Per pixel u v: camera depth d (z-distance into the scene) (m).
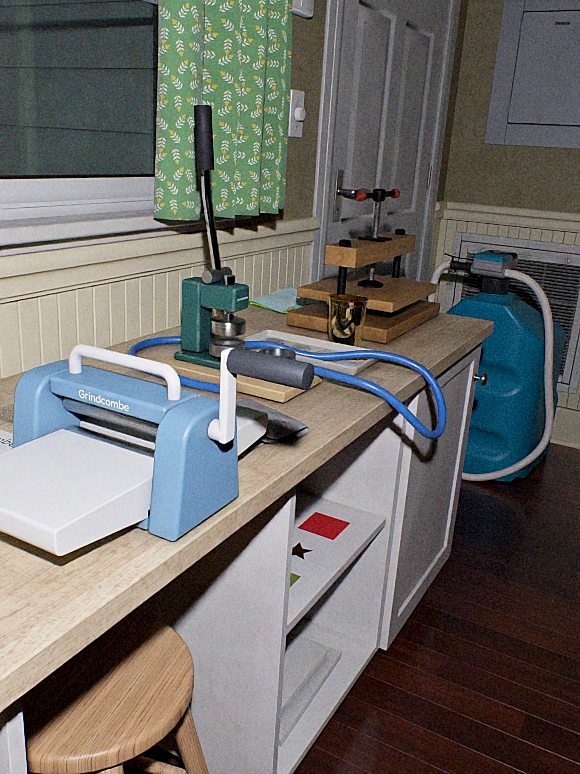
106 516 0.673
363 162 2.277
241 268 1.767
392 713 1.540
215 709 1.214
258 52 1.399
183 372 1.202
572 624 1.871
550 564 2.141
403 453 1.452
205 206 1.170
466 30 2.834
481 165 2.936
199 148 1.141
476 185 2.966
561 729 1.524
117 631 1.048
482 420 2.618
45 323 1.250
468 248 3.036
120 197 1.462
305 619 1.663
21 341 1.212
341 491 1.526
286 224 1.868
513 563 2.135
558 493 2.598
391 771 1.397
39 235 1.142
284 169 1.651
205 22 1.334
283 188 1.666
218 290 1.180
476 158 2.939
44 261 1.185
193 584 1.163
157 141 1.307
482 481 2.657
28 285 1.183
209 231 1.179
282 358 0.668
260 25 1.383
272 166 1.524
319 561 1.315
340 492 1.528
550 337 2.415
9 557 0.683
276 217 1.864
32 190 1.266
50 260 1.195
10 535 0.719
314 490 1.560
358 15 2.055
